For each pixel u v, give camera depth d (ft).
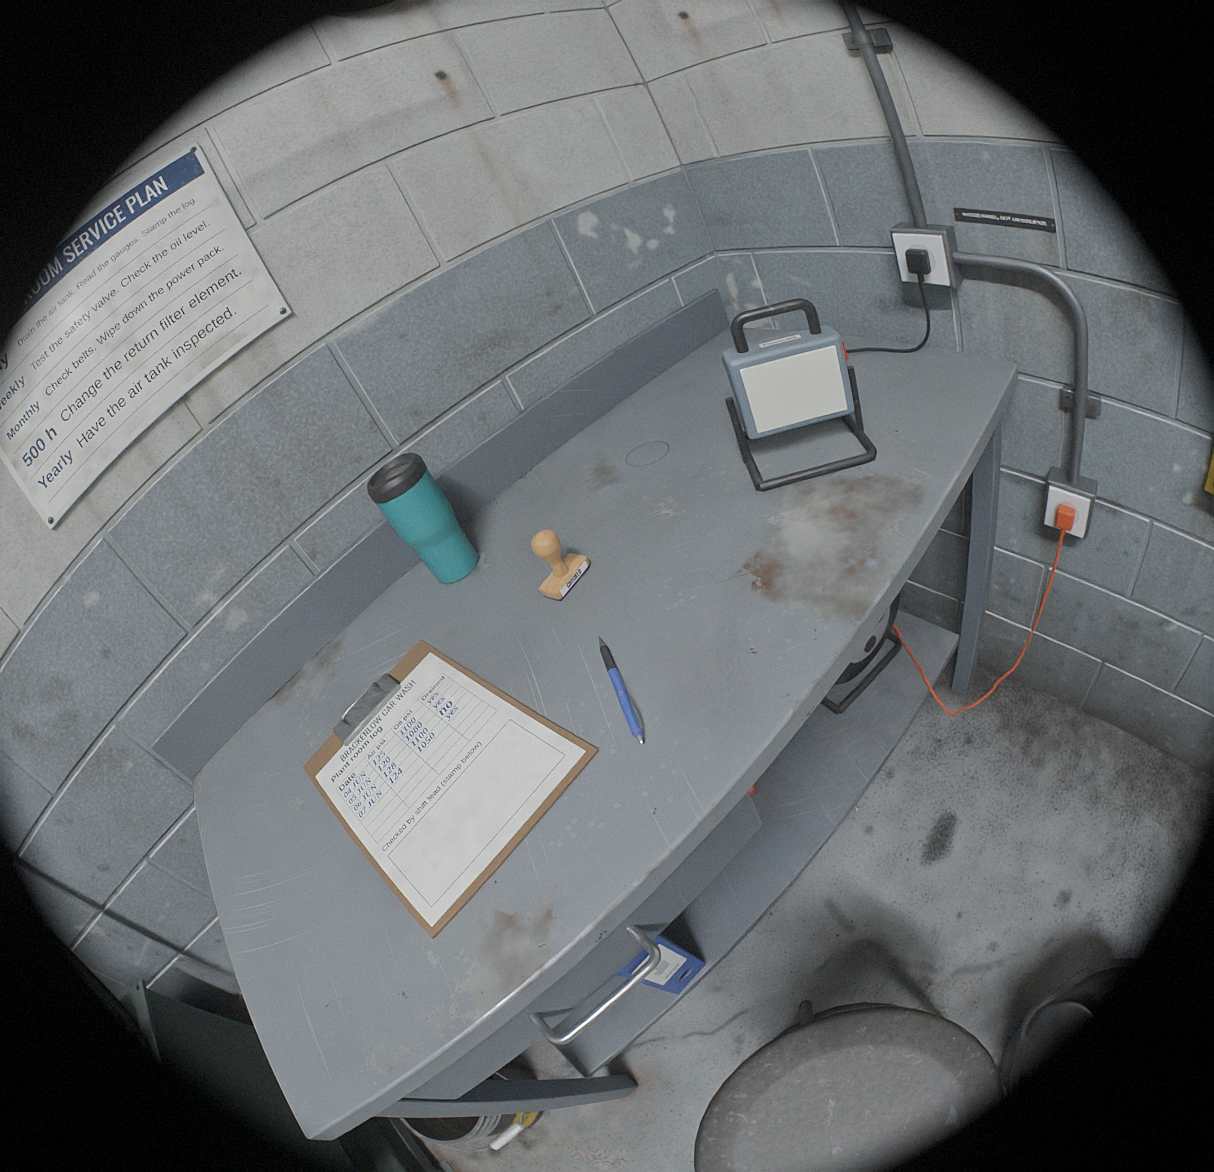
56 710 1.731
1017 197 1.617
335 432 2.350
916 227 2.099
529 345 2.806
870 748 3.338
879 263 2.537
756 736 1.463
